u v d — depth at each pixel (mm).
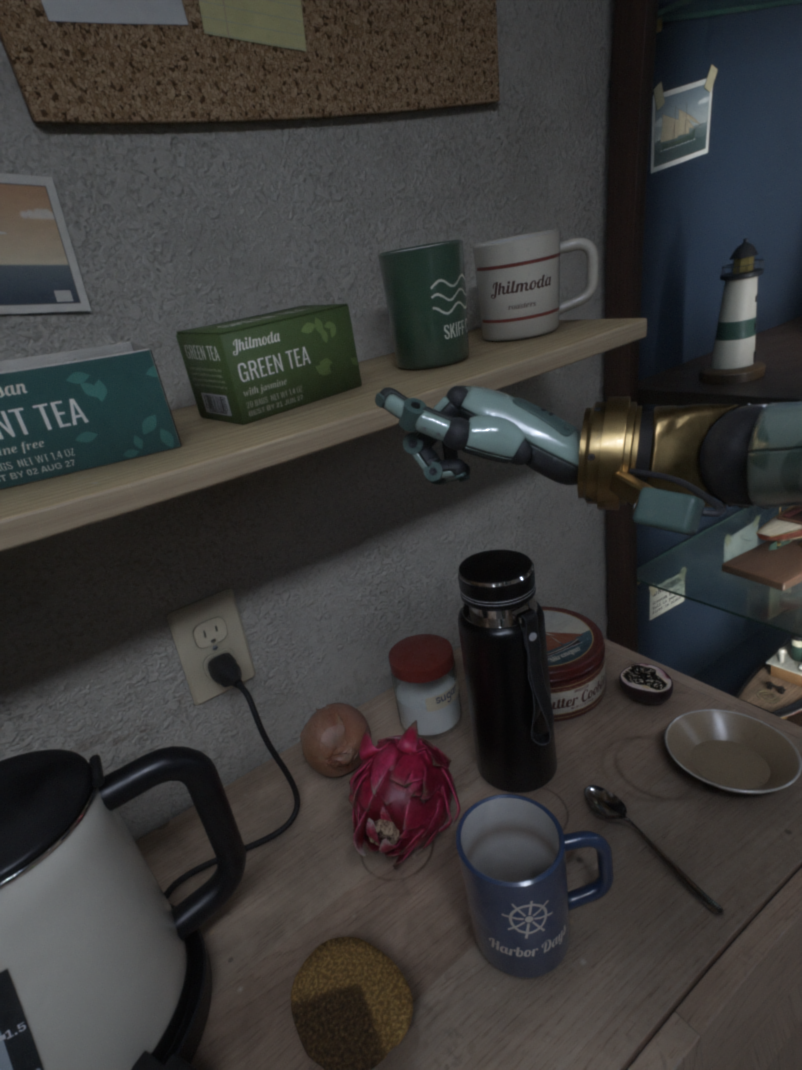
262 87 615
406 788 617
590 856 624
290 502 739
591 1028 510
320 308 587
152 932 516
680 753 698
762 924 563
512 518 956
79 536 624
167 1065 494
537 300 689
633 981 533
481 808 568
